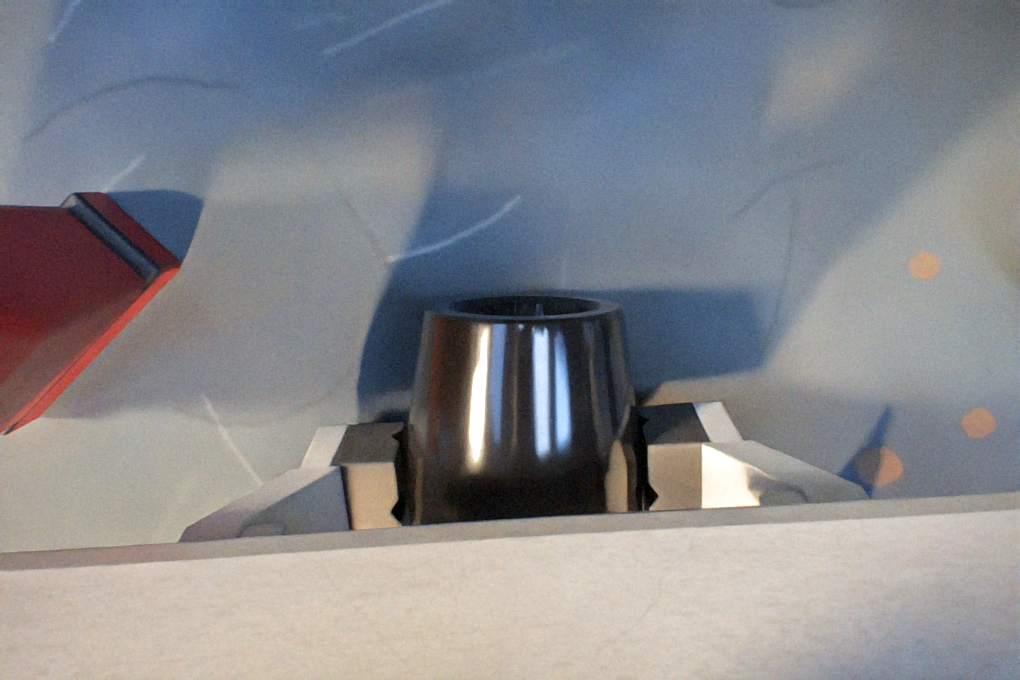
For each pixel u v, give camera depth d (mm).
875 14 153
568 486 124
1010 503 97
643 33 151
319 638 84
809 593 85
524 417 122
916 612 81
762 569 89
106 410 155
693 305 159
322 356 156
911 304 162
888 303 162
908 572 87
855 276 161
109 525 159
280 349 156
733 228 158
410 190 153
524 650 80
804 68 154
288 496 125
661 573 89
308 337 156
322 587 91
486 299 148
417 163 152
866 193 158
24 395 125
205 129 149
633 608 84
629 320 159
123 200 150
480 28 149
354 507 137
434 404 128
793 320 161
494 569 91
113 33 145
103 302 122
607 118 153
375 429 145
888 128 157
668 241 157
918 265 161
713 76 153
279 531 115
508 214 154
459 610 86
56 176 148
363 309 155
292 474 132
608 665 78
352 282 155
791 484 118
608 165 154
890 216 159
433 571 92
